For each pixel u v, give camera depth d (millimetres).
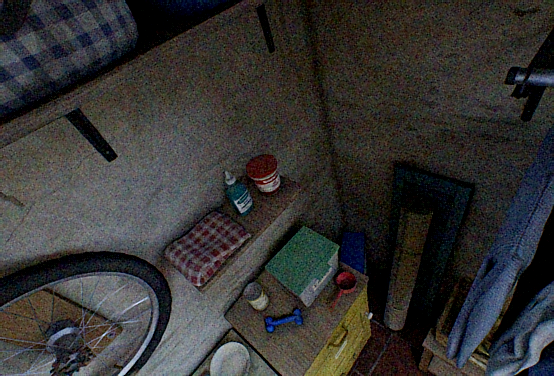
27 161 571
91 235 709
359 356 1608
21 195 583
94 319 770
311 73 1101
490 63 725
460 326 638
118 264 663
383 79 953
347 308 1084
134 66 415
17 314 634
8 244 596
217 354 1184
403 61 867
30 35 345
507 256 445
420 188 1147
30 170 579
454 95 835
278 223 1288
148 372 1016
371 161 1261
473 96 803
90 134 628
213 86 815
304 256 1093
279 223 1293
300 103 1115
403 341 1606
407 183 1180
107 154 670
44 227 631
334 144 1353
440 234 1204
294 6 927
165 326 840
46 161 592
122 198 735
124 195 736
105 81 396
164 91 719
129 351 922
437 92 862
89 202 680
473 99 808
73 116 595
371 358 1586
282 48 952
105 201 706
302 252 1107
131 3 606
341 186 1552
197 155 856
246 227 896
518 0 621
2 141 346
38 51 355
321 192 1473
